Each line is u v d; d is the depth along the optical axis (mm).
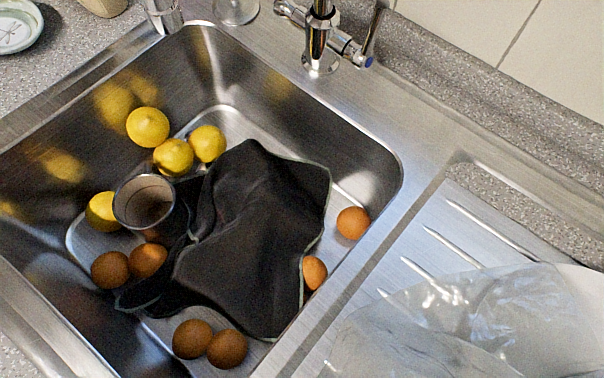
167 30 307
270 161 682
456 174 495
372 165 560
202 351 542
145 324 587
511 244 462
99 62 557
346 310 433
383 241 458
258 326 550
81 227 645
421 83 550
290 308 547
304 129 618
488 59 504
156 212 649
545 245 464
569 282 432
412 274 449
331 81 548
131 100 600
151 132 590
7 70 553
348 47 494
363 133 522
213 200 624
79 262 622
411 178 490
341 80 549
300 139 649
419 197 480
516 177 490
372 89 543
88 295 538
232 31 582
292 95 574
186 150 629
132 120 587
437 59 537
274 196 580
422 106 532
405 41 551
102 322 493
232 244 560
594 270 430
